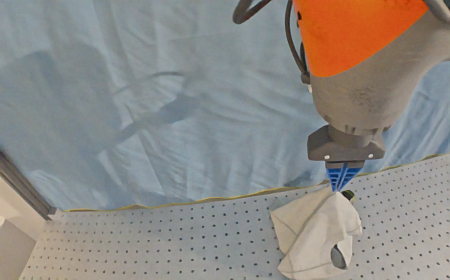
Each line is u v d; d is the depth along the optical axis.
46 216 0.500
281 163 0.497
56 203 0.514
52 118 0.357
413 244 0.386
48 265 0.415
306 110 0.404
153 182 0.489
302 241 0.368
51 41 0.279
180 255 0.444
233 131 0.420
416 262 0.353
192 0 0.275
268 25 0.308
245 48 0.325
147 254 0.447
